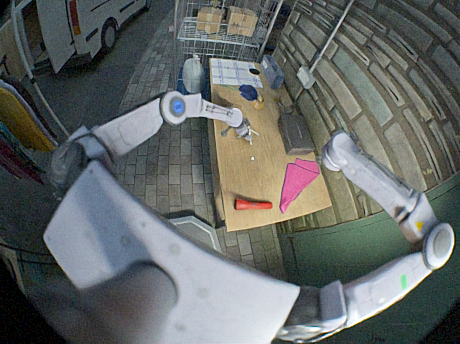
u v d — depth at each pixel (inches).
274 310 4.81
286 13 105.22
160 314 2.09
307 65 40.21
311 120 39.81
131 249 5.00
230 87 43.22
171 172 58.33
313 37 36.08
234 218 25.92
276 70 49.02
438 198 10.20
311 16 35.42
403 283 3.93
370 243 20.41
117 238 5.02
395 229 16.35
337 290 6.26
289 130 35.95
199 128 72.49
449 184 8.76
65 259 2.99
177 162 61.21
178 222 41.26
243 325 4.12
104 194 5.84
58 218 3.95
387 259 15.77
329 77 32.84
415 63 13.80
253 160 33.20
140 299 1.99
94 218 5.02
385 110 20.61
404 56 15.43
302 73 39.56
